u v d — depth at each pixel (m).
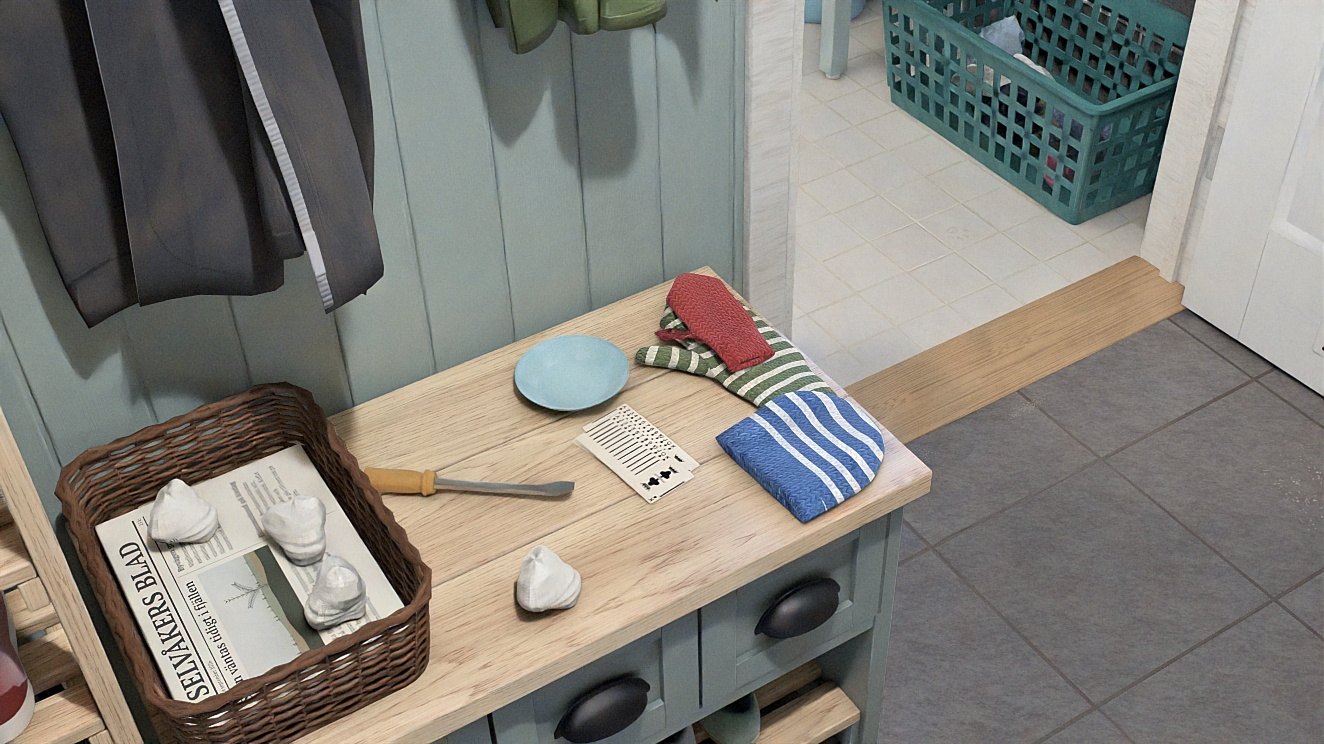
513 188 1.520
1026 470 2.097
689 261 1.716
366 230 1.202
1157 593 1.924
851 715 1.709
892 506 1.449
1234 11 2.089
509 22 1.287
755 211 1.710
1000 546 1.992
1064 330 2.315
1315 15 1.940
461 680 1.280
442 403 1.546
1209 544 1.985
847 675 1.709
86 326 1.348
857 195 2.613
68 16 1.168
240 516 1.384
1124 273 2.418
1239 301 2.240
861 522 1.435
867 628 1.602
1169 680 1.822
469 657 1.298
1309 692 1.803
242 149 1.210
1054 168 2.592
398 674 1.279
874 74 2.920
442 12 1.364
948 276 2.433
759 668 1.526
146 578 1.330
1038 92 2.442
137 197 1.201
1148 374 2.241
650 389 1.553
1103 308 2.352
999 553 1.983
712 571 1.364
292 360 1.493
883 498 1.432
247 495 1.404
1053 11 2.819
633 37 1.496
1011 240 2.502
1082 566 1.962
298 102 1.124
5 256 1.269
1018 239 2.503
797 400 1.486
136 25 1.140
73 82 1.193
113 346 1.374
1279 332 2.198
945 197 2.601
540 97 1.475
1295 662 1.836
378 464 1.481
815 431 1.474
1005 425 2.167
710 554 1.380
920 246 2.496
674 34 1.521
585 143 1.539
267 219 1.161
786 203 1.731
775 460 1.443
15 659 1.166
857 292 2.409
